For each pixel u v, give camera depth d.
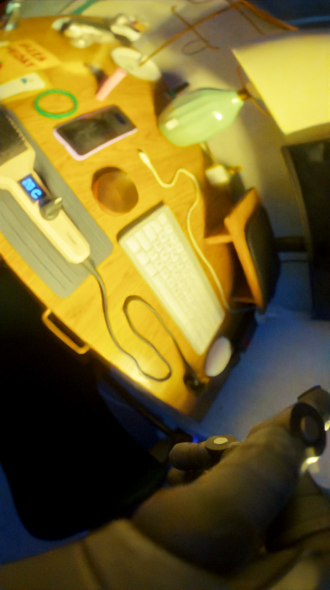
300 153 0.229
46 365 0.418
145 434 1.332
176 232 0.342
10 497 0.297
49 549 0.158
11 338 0.383
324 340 0.528
